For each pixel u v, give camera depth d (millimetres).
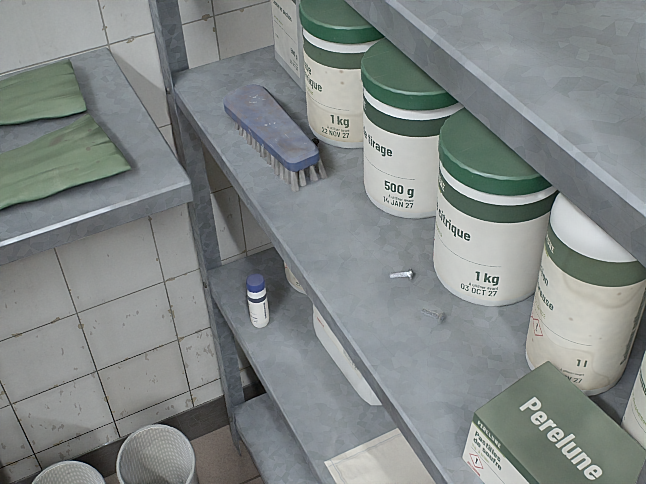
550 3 506
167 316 1536
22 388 1482
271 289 1400
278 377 1268
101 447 1666
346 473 1145
